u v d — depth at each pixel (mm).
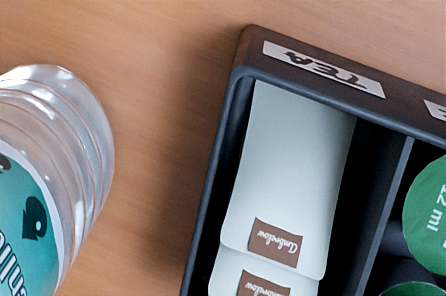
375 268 274
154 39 260
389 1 245
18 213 185
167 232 284
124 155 276
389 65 252
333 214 248
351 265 240
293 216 245
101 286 296
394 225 267
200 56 260
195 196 278
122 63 264
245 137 261
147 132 272
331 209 248
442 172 229
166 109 268
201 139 270
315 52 243
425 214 234
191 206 279
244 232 246
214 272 246
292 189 246
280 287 245
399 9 246
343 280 247
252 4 251
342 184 264
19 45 267
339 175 250
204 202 217
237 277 245
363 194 247
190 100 266
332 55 247
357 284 225
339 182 250
